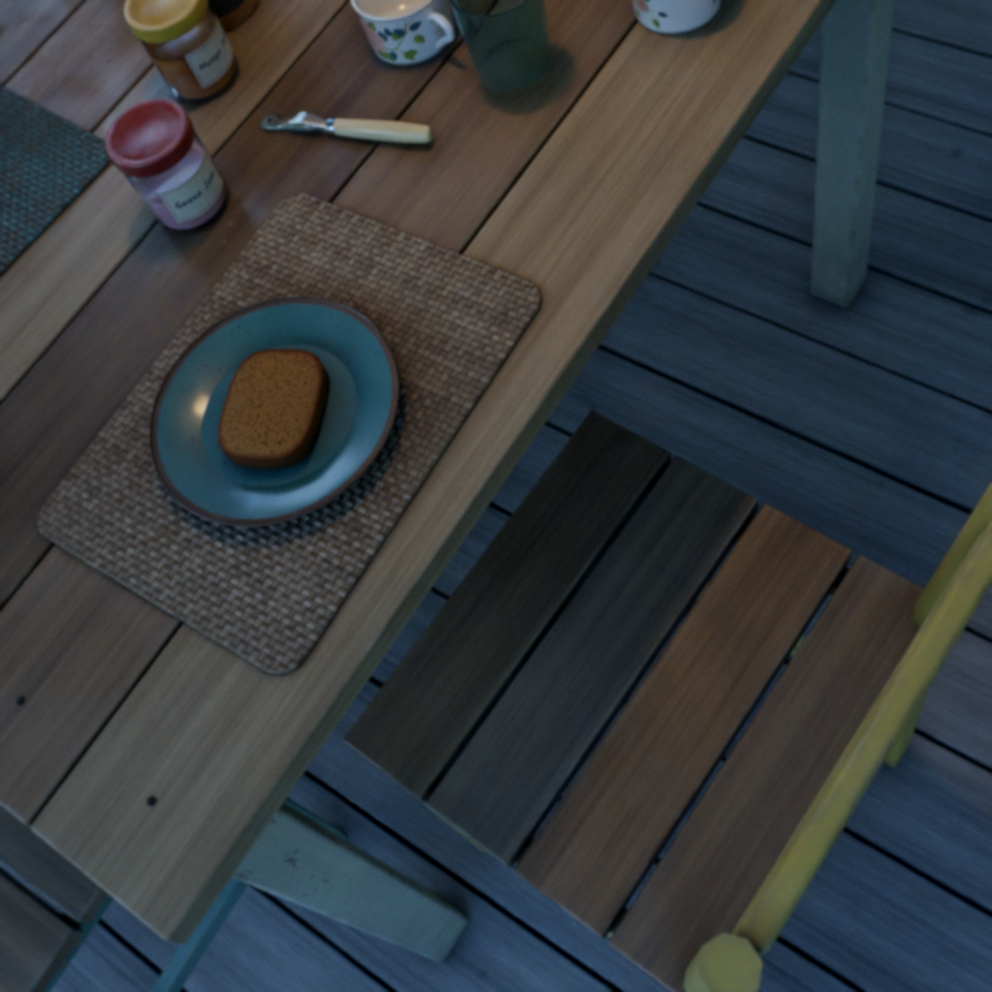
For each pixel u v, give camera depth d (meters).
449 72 1.039
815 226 1.591
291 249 0.977
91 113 1.108
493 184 0.970
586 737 1.042
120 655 0.841
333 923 1.461
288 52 1.092
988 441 1.575
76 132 1.094
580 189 0.950
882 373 1.651
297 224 0.988
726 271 1.780
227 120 1.067
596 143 0.968
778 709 1.019
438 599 1.630
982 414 1.594
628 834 0.997
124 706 0.822
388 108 1.034
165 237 1.017
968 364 1.631
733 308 1.757
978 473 1.557
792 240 1.791
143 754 0.803
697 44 0.995
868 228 1.606
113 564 0.872
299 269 0.965
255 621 0.828
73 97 1.123
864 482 1.584
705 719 1.028
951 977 1.301
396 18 1.003
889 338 1.674
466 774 1.048
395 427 0.877
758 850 0.971
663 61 0.994
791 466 1.615
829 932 1.346
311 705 0.795
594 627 1.086
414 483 0.852
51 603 0.872
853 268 1.630
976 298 1.675
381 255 0.955
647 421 1.691
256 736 0.793
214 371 0.924
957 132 1.811
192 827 0.773
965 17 1.910
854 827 1.391
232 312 0.959
